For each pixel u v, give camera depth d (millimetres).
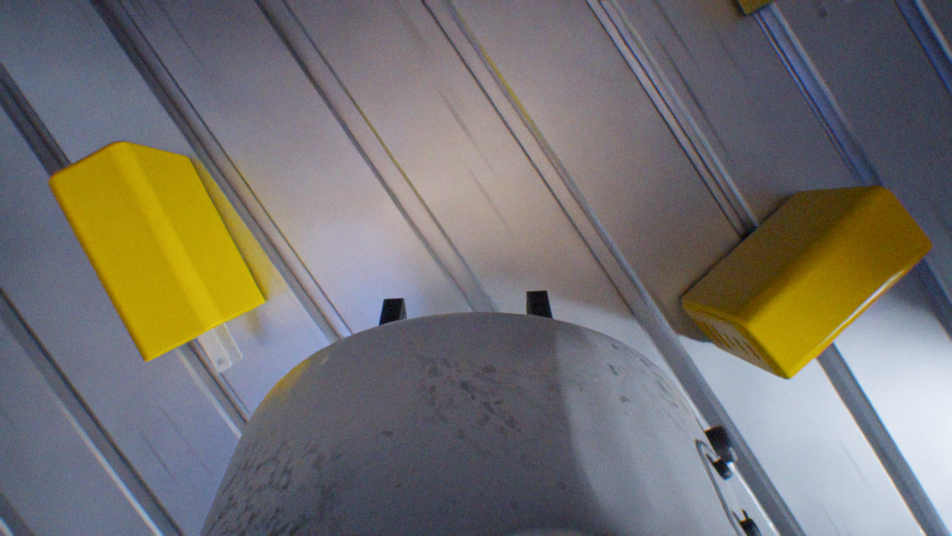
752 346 217
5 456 271
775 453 279
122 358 269
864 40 267
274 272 268
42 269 265
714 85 267
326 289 269
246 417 284
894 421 279
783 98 268
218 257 237
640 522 62
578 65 265
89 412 282
